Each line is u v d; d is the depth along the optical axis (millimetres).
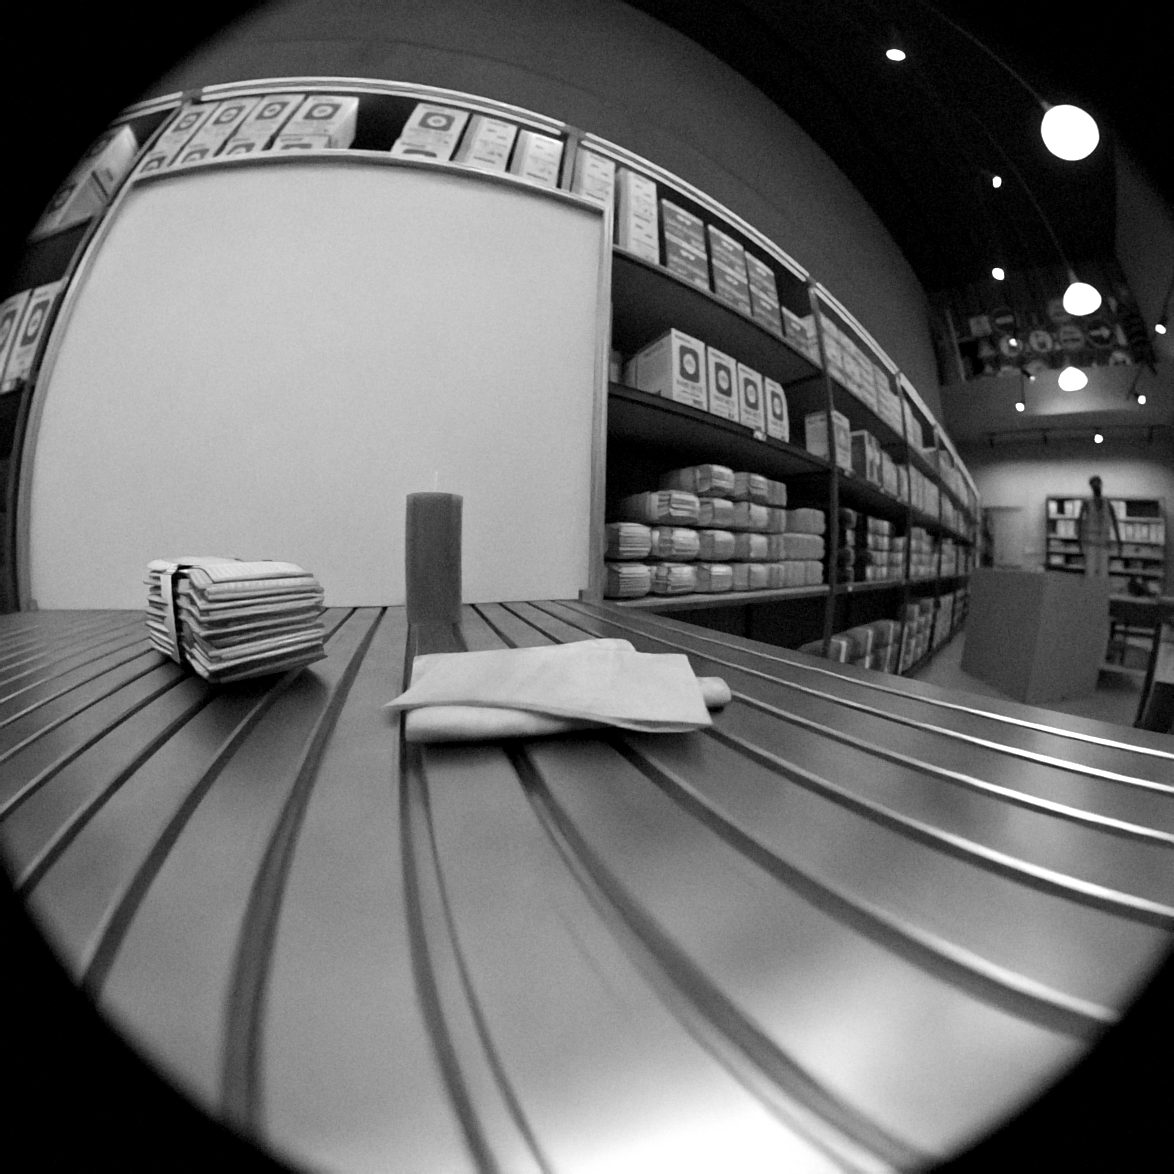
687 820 105
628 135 1184
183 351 273
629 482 1349
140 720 87
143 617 252
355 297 411
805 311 1472
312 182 305
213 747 96
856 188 3165
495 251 510
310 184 305
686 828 101
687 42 1339
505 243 516
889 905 56
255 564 178
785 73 1576
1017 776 85
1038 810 66
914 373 3537
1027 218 1895
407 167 387
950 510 2824
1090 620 1287
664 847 93
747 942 56
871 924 55
